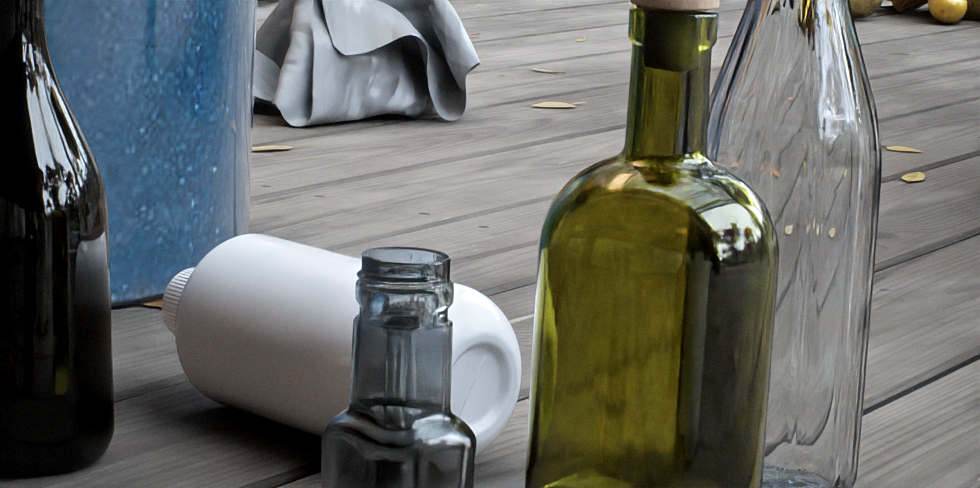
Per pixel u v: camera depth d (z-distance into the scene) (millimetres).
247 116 1281
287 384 956
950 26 2802
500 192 1569
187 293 998
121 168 1176
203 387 1005
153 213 1196
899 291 1326
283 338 956
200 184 1226
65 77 1146
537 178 1628
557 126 1860
